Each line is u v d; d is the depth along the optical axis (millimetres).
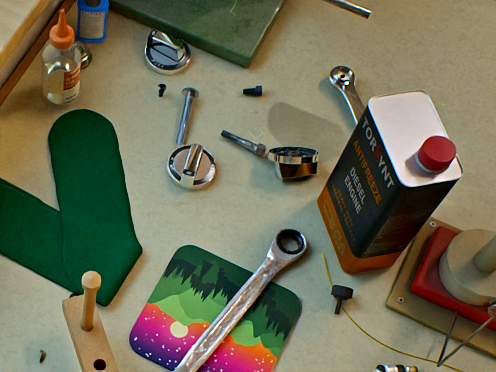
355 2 1216
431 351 1004
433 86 1160
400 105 909
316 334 1009
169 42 1138
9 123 1116
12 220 1052
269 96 1146
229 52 1150
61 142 1100
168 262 1041
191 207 1073
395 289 1027
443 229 1036
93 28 1149
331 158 1109
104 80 1148
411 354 1002
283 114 1135
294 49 1179
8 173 1085
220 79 1155
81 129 1110
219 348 994
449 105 1148
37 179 1083
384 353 1002
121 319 1009
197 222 1065
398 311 1019
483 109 1147
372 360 998
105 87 1144
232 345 996
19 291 1020
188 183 1072
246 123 1127
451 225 1074
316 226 1068
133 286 1027
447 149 865
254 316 1012
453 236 1033
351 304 1026
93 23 1140
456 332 1006
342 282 1037
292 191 1087
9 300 1015
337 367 993
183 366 976
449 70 1172
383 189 907
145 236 1055
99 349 927
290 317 1013
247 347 996
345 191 996
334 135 1123
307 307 1023
